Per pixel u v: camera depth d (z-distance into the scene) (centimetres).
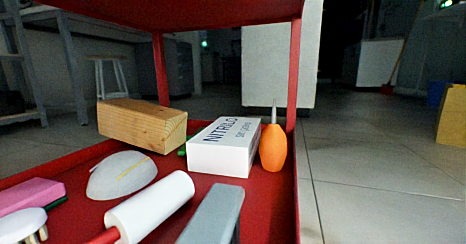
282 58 143.0
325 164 74.6
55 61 174.3
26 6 150.8
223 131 42.2
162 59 62.0
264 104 155.3
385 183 61.4
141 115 42.8
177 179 26.4
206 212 17.8
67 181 34.6
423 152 83.5
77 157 40.3
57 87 176.9
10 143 105.0
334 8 477.0
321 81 526.4
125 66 248.0
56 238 22.5
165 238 22.2
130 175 31.4
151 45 246.5
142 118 42.9
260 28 142.9
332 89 357.7
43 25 156.9
